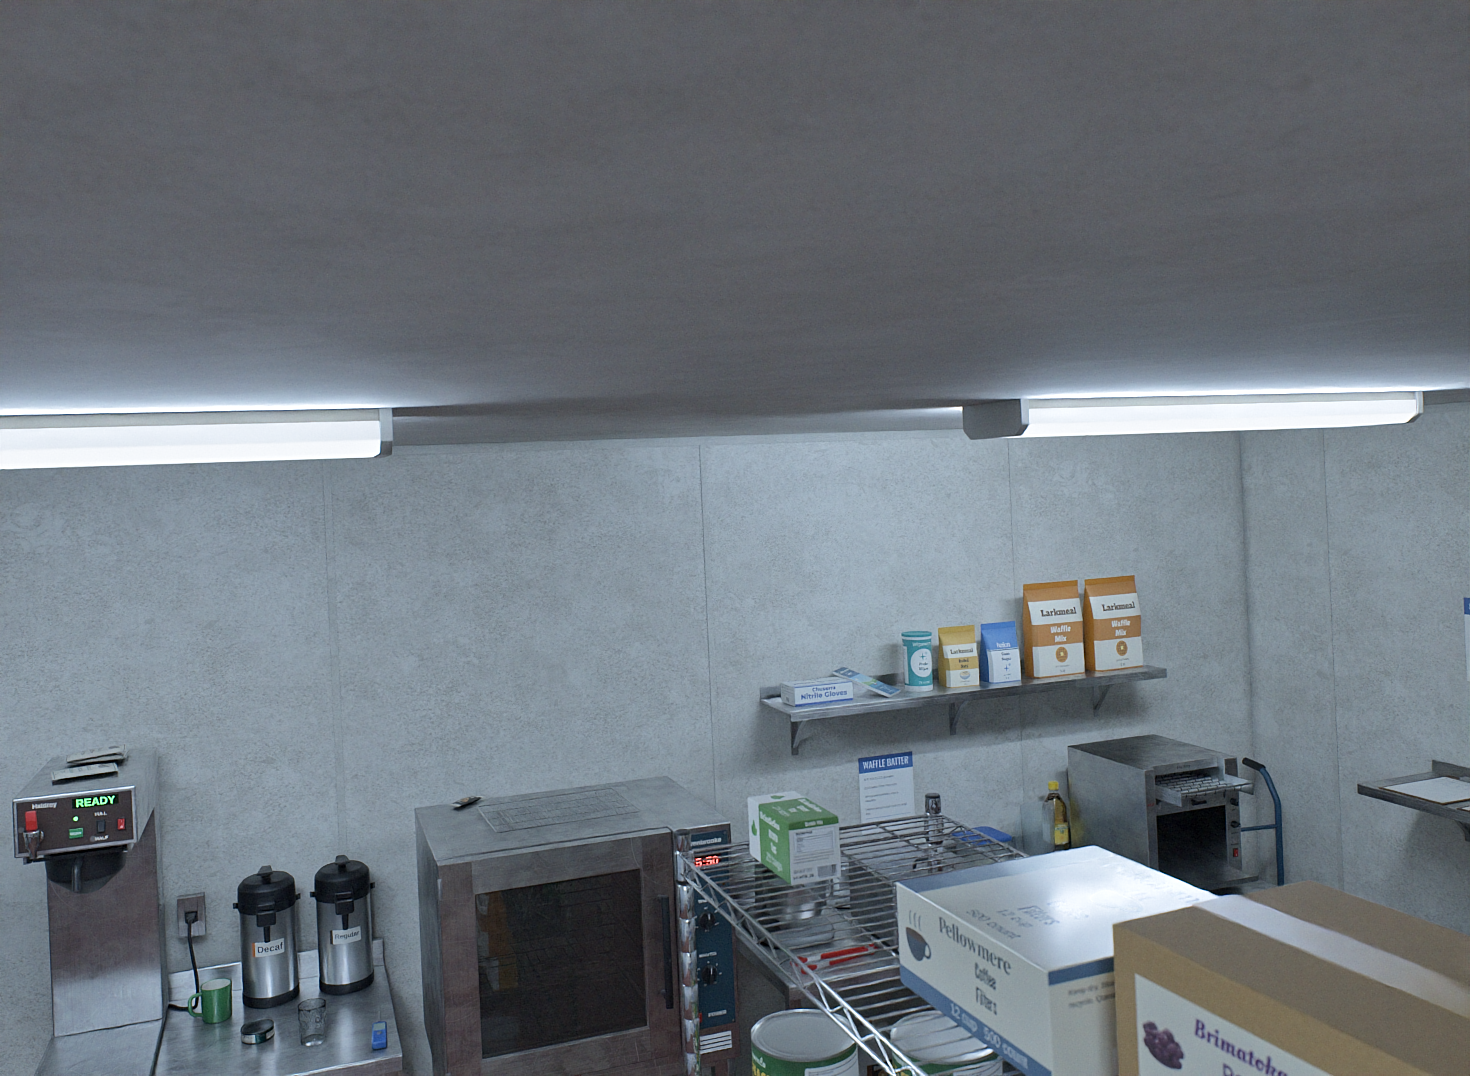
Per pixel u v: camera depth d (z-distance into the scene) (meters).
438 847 3.151
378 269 0.830
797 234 0.774
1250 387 2.621
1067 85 0.496
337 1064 3.002
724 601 4.040
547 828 3.284
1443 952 0.883
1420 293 1.193
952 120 0.538
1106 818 4.137
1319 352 1.817
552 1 0.388
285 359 1.332
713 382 1.882
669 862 3.215
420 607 3.705
